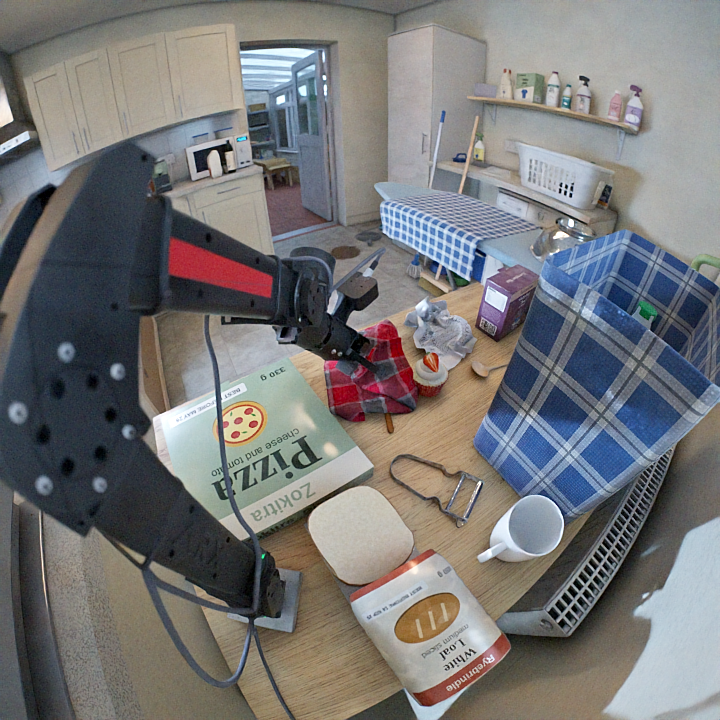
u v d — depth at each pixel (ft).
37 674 0.280
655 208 3.511
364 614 0.722
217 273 0.517
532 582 0.989
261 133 17.315
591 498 0.891
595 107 3.474
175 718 0.472
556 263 0.896
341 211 10.235
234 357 5.749
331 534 1.038
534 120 4.814
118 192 0.215
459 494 1.369
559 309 0.829
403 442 1.606
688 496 0.909
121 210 0.226
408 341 2.178
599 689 0.414
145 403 3.603
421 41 4.207
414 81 5.084
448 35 4.005
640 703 0.250
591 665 0.557
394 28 5.957
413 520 1.292
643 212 3.781
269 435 1.518
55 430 0.179
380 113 8.064
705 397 0.441
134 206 0.242
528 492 1.238
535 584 1.289
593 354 0.763
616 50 2.364
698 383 0.455
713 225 2.574
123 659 0.497
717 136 1.797
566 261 0.941
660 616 0.484
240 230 6.787
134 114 4.111
